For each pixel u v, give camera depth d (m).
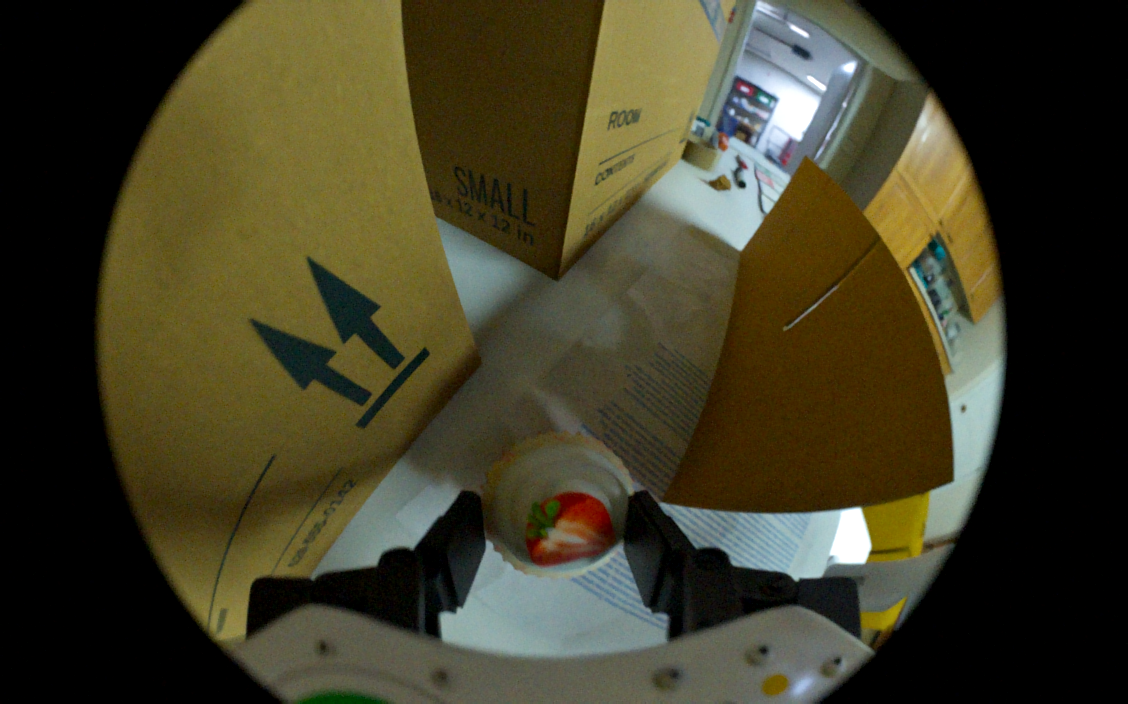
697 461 0.122
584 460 0.096
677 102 0.179
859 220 0.055
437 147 0.156
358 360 0.070
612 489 0.084
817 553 0.091
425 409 0.128
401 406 0.105
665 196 0.296
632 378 0.166
